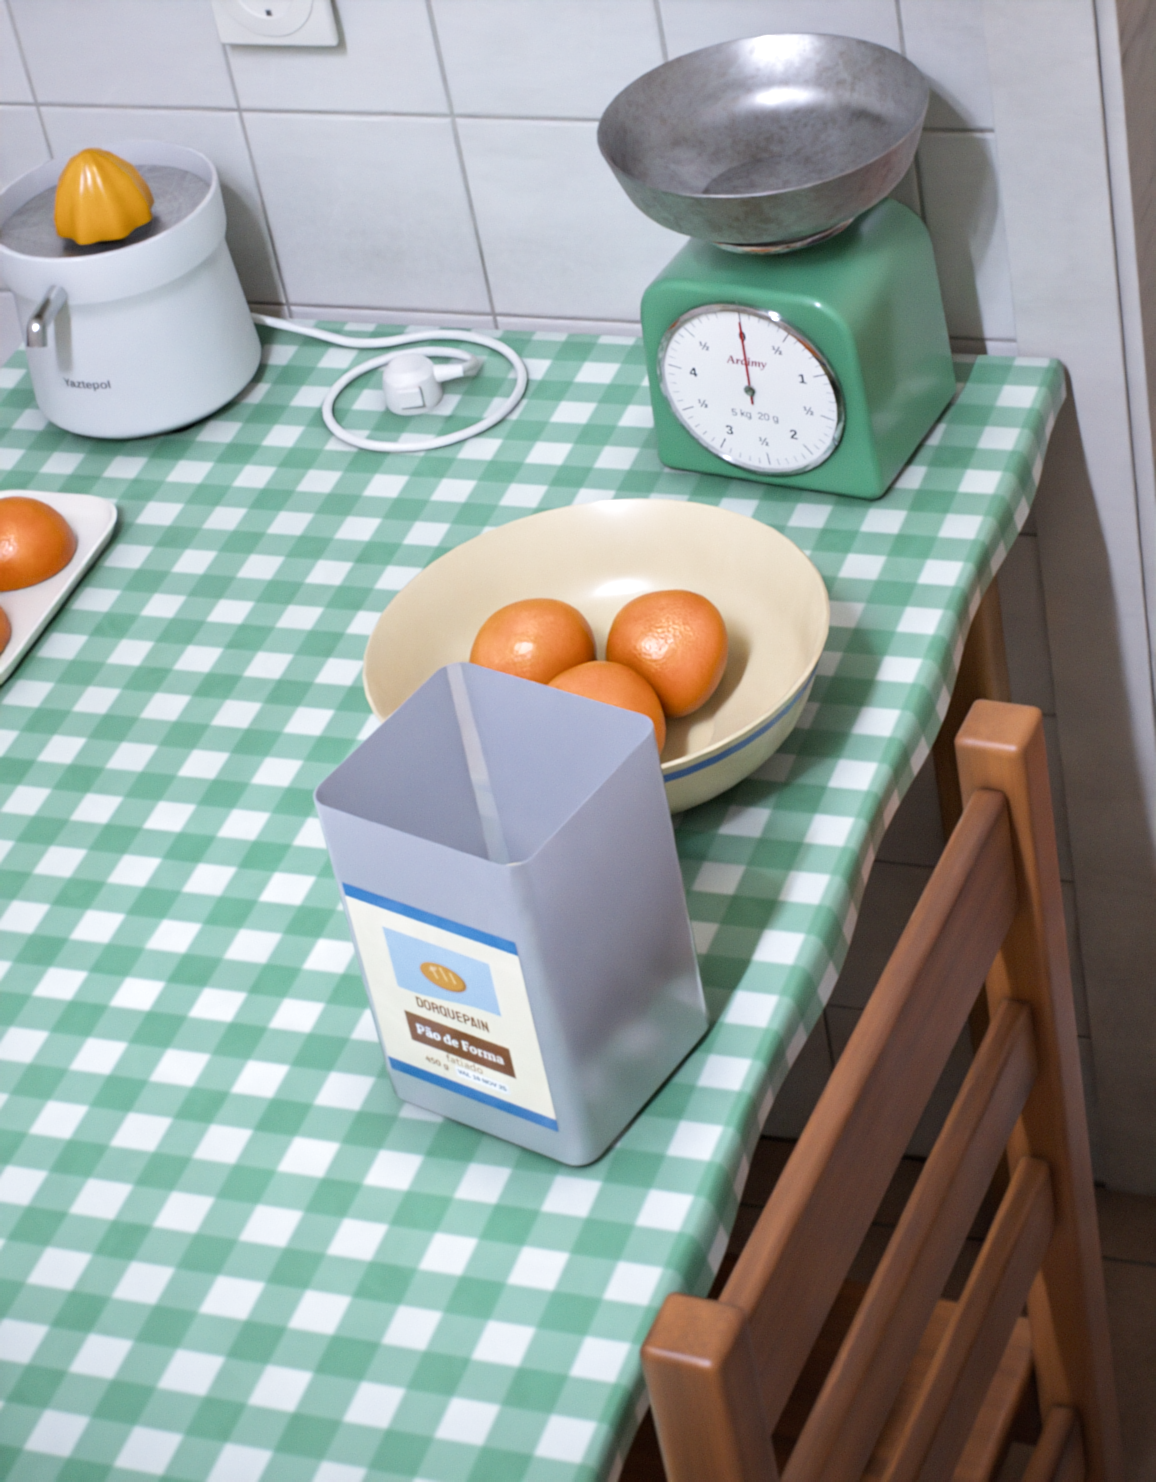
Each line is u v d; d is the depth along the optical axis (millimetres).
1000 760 1592
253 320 2278
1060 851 2380
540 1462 1479
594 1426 1491
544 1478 1472
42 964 1803
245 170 2264
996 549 1990
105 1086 1718
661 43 2097
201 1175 1655
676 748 1852
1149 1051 2457
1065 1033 1704
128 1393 1550
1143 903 2374
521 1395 1511
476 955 1558
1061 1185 1748
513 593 1936
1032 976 1667
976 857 1569
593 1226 1586
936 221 2105
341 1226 1613
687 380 2029
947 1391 1629
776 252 1961
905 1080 1511
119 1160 1673
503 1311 1553
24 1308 1603
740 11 2063
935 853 2421
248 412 2217
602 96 2133
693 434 2048
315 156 2237
